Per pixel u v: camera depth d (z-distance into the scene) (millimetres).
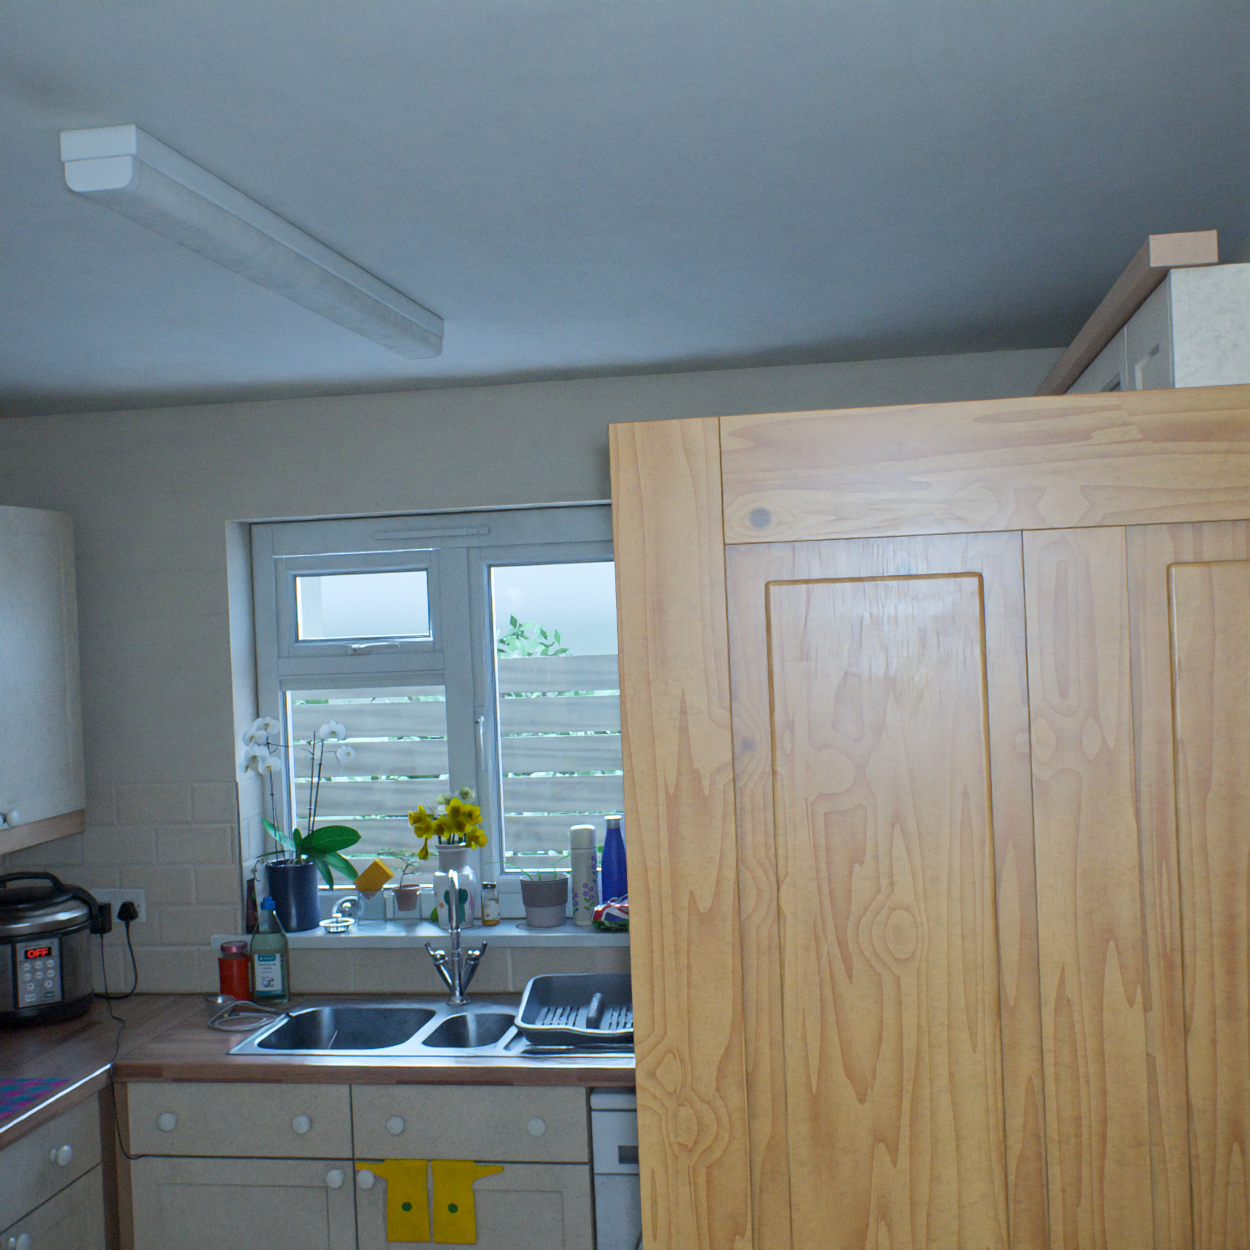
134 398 3733
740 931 1460
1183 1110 1404
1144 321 1607
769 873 1462
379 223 2189
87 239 2210
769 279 2674
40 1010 3623
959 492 1417
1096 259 2623
